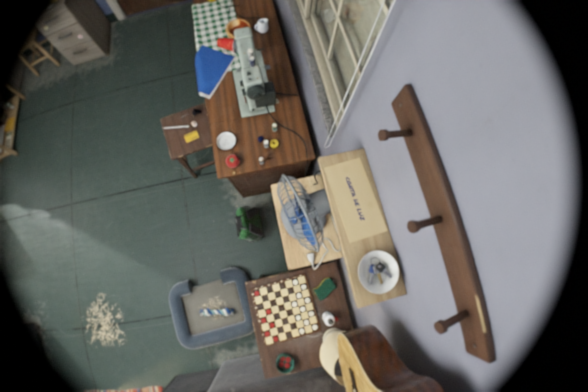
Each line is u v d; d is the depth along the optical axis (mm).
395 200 629
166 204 1993
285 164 1289
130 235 1931
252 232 1662
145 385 1668
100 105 2200
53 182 2023
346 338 663
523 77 244
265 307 1300
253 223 1751
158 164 2070
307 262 1269
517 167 281
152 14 2460
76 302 1796
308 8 1095
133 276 1858
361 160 744
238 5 1527
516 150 277
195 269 1879
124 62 2313
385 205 693
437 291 510
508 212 306
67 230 1929
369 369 558
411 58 442
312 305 1304
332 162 742
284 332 1271
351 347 625
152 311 1800
